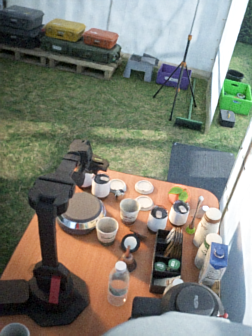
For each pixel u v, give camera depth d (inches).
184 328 14.27
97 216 46.91
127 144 114.21
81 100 129.22
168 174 106.34
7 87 123.46
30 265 38.95
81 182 42.23
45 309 33.47
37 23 146.25
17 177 86.58
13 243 68.64
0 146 94.69
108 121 122.97
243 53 240.65
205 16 164.13
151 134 123.30
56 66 147.96
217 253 40.21
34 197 28.29
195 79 175.14
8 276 36.55
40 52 145.67
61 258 41.42
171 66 168.57
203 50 173.41
